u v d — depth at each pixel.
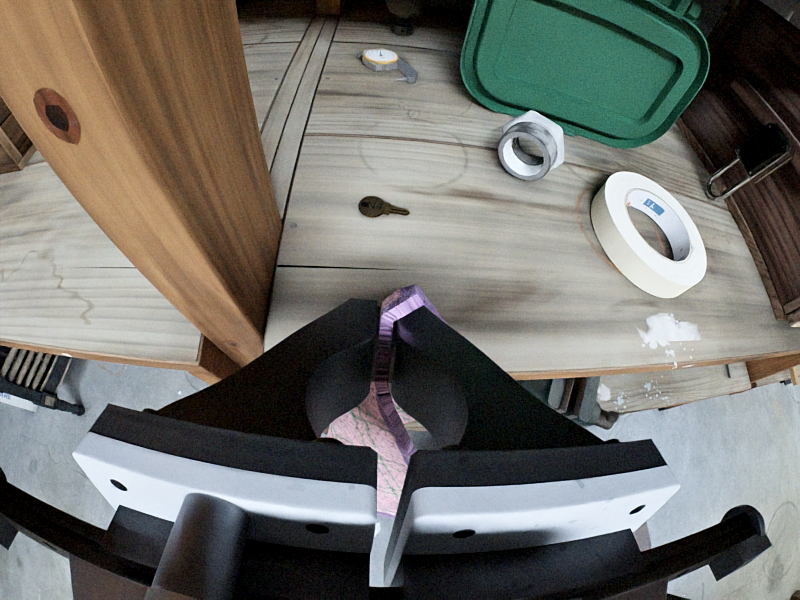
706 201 0.329
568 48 0.248
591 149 0.321
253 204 0.166
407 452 0.126
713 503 0.939
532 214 0.263
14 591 0.484
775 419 1.132
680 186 0.328
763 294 0.278
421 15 0.434
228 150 0.124
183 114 0.084
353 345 0.082
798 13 0.258
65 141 0.058
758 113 0.247
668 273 0.226
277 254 0.222
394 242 0.235
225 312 0.158
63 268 0.194
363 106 0.300
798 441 1.086
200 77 0.089
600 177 0.301
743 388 0.693
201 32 0.080
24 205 0.213
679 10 0.173
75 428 0.820
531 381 0.486
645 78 0.252
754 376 0.693
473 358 0.082
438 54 0.370
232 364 0.241
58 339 0.172
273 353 0.074
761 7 0.191
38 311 0.177
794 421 1.138
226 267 0.136
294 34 0.366
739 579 0.776
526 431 0.060
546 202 0.272
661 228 0.285
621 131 0.307
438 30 0.410
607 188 0.256
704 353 0.230
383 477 0.163
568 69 0.268
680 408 1.110
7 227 0.201
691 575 0.807
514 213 0.261
